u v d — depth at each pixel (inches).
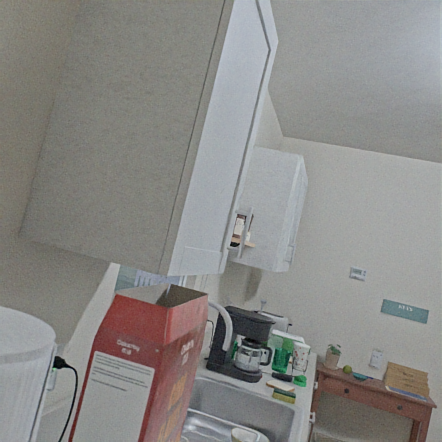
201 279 83.34
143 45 31.76
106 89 32.07
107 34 32.56
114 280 48.90
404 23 64.56
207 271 39.19
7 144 29.55
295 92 100.94
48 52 31.39
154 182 30.37
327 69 85.43
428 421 111.25
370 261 129.16
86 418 14.76
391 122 105.02
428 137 109.01
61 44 32.51
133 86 31.58
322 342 129.78
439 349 122.38
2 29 27.15
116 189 30.99
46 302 37.61
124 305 15.14
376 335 126.55
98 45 32.64
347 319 128.87
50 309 38.39
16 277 33.27
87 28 33.03
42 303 37.09
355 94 93.95
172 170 30.16
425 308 124.35
